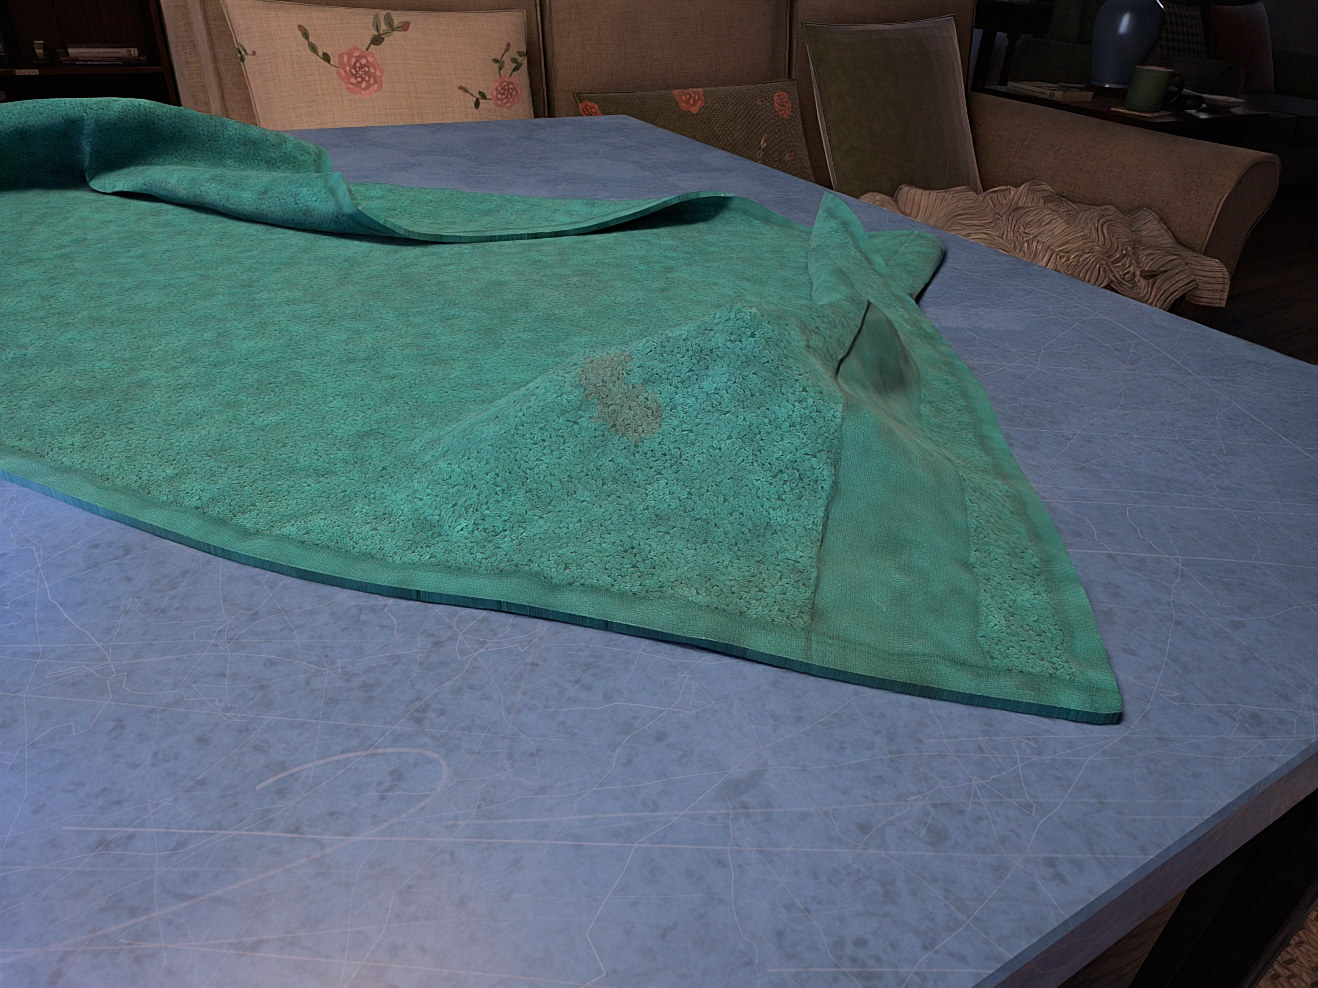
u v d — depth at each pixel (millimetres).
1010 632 232
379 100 1313
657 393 282
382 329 377
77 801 178
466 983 152
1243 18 4027
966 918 167
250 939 156
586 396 283
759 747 200
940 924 166
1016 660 223
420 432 303
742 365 281
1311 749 210
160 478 271
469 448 275
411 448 292
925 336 398
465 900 165
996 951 162
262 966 152
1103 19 2313
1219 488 310
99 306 381
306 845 172
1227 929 473
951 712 212
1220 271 1757
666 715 206
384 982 151
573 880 169
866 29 1821
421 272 440
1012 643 229
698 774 192
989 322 436
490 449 273
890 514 259
